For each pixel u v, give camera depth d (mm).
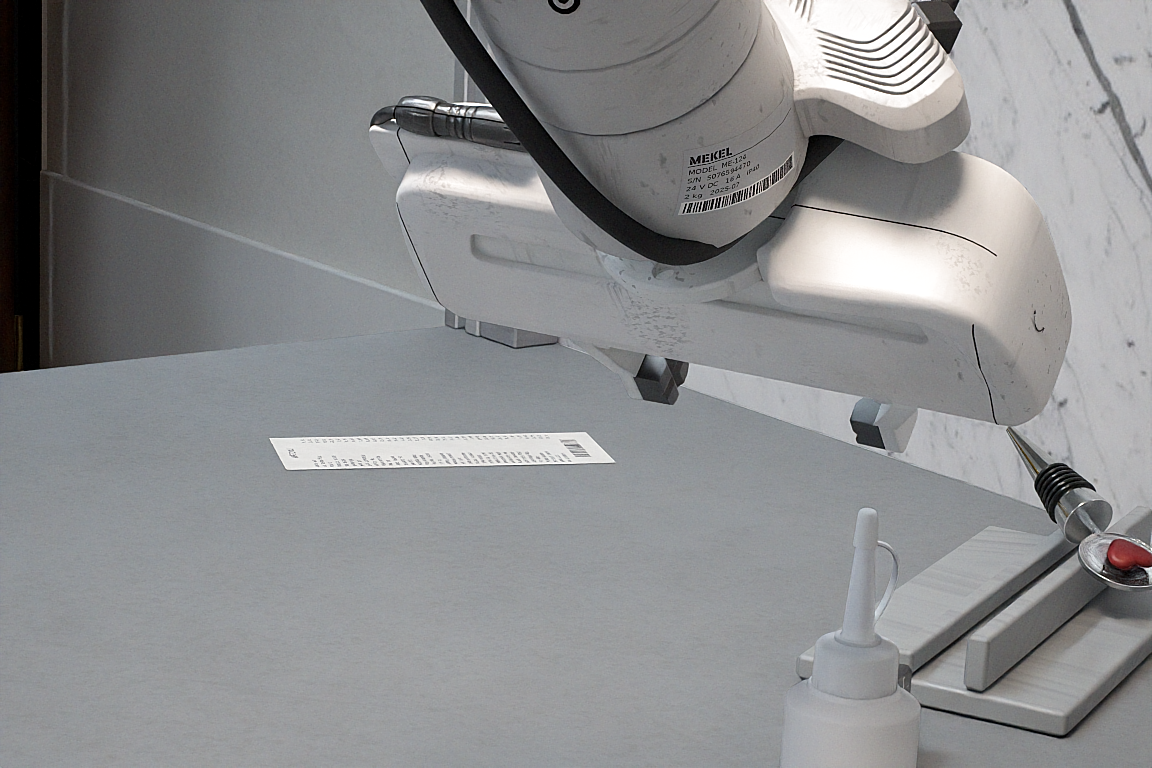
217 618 1130
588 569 1226
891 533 1310
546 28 619
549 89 641
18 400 1485
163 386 1534
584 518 1309
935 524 1330
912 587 1185
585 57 625
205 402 1502
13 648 1080
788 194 721
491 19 631
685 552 1261
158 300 3328
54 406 1476
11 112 3491
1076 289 1335
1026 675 1075
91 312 3485
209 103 3197
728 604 1185
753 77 658
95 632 1104
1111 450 1327
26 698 1024
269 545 1238
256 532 1257
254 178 3127
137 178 3369
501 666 1088
